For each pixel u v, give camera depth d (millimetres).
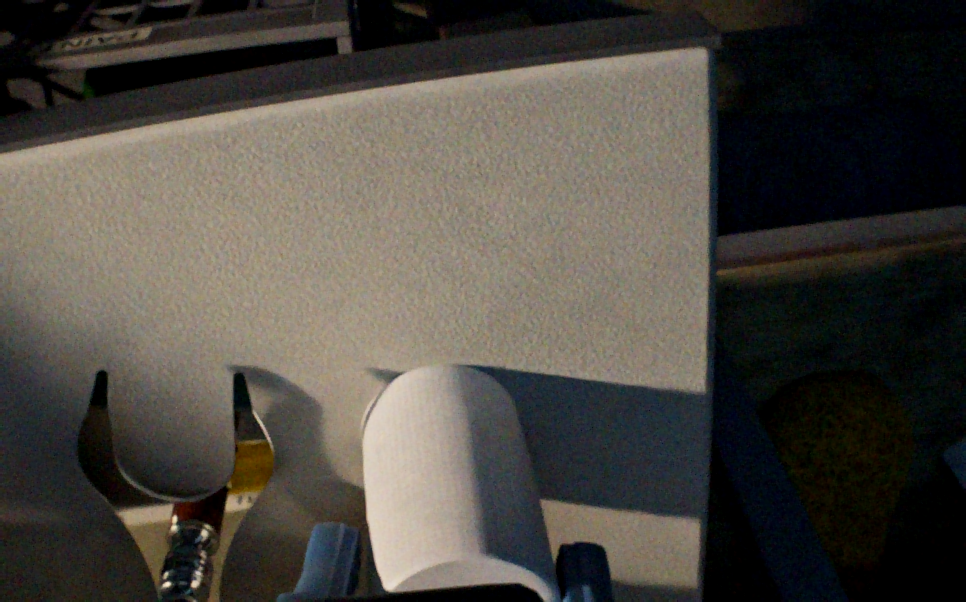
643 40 243
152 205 255
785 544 453
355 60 257
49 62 763
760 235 686
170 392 287
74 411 289
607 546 329
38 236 257
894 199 958
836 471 680
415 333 280
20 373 280
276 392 289
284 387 288
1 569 322
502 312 278
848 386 681
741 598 835
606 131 250
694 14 256
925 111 970
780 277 662
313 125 245
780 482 486
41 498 306
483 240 265
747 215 962
